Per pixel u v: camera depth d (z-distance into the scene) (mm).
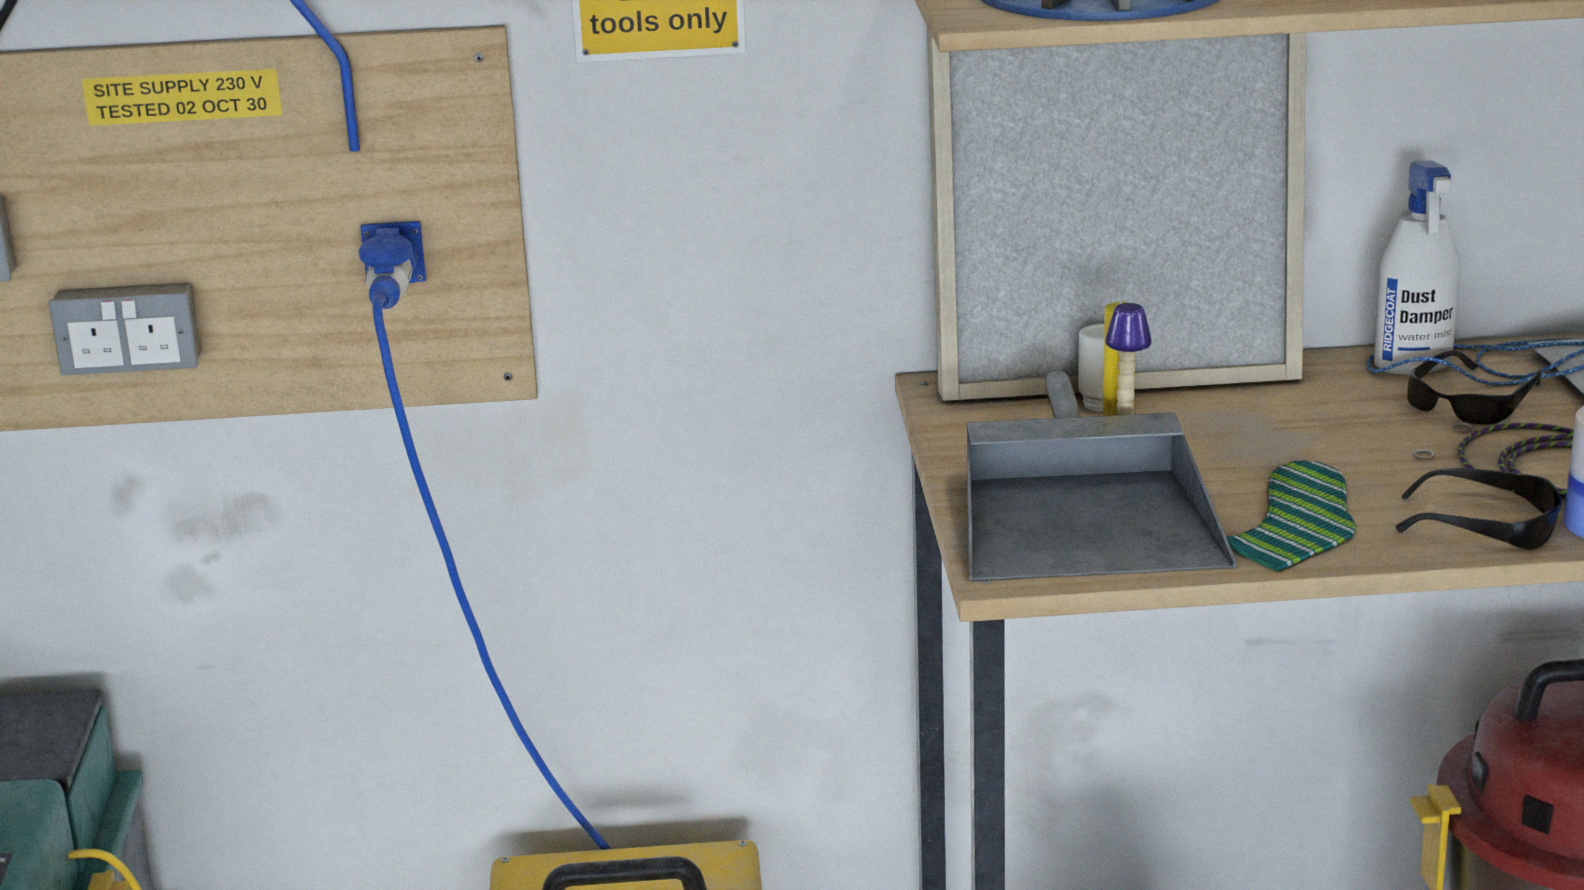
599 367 2721
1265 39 2578
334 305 2650
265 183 2589
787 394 2751
